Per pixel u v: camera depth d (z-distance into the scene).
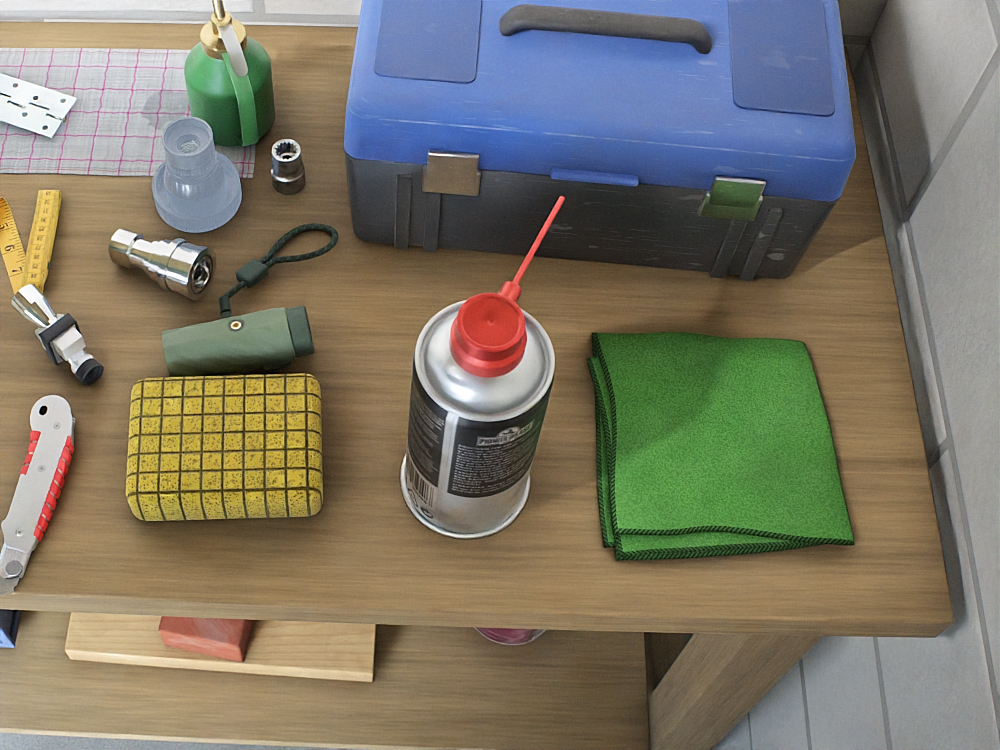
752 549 1.015
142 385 1.041
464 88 1.016
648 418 1.063
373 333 1.119
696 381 1.081
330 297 1.137
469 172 1.043
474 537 1.025
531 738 1.599
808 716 1.403
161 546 1.028
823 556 1.019
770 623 1.003
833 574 1.012
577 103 1.009
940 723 1.058
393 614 1.013
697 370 1.085
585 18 1.026
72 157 1.211
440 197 1.082
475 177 1.048
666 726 1.508
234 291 1.123
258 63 1.158
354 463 1.061
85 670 1.643
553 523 1.035
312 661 1.609
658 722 1.553
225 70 1.144
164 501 0.999
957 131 1.066
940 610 0.996
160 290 1.142
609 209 1.076
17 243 1.166
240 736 1.602
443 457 0.923
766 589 1.007
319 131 1.225
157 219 1.178
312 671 1.611
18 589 1.011
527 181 1.054
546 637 1.660
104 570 1.018
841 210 1.180
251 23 1.302
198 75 1.154
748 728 1.632
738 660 1.250
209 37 1.131
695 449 1.051
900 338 1.114
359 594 1.008
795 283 1.142
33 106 1.231
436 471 0.949
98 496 1.048
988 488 0.989
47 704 1.622
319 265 1.153
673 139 0.996
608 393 1.077
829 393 1.089
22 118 1.224
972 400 1.023
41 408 1.069
